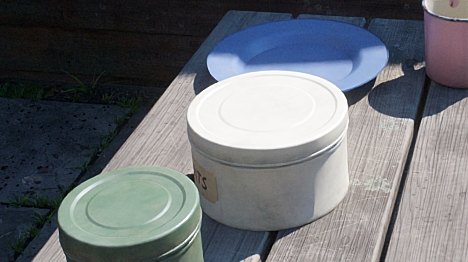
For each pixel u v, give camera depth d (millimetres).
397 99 953
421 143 876
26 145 2296
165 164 854
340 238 750
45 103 2485
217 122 771
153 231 572
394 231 757
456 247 736
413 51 1052
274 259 728
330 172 770
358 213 780
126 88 2569
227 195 756
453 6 1013
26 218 2024
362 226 763
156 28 2462
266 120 770
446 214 775
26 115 2430
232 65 998
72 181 2152
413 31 1100
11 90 2561
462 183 815
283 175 743
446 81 969
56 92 2544
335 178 779
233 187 750
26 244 1949
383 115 925
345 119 779
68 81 2598
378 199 797
